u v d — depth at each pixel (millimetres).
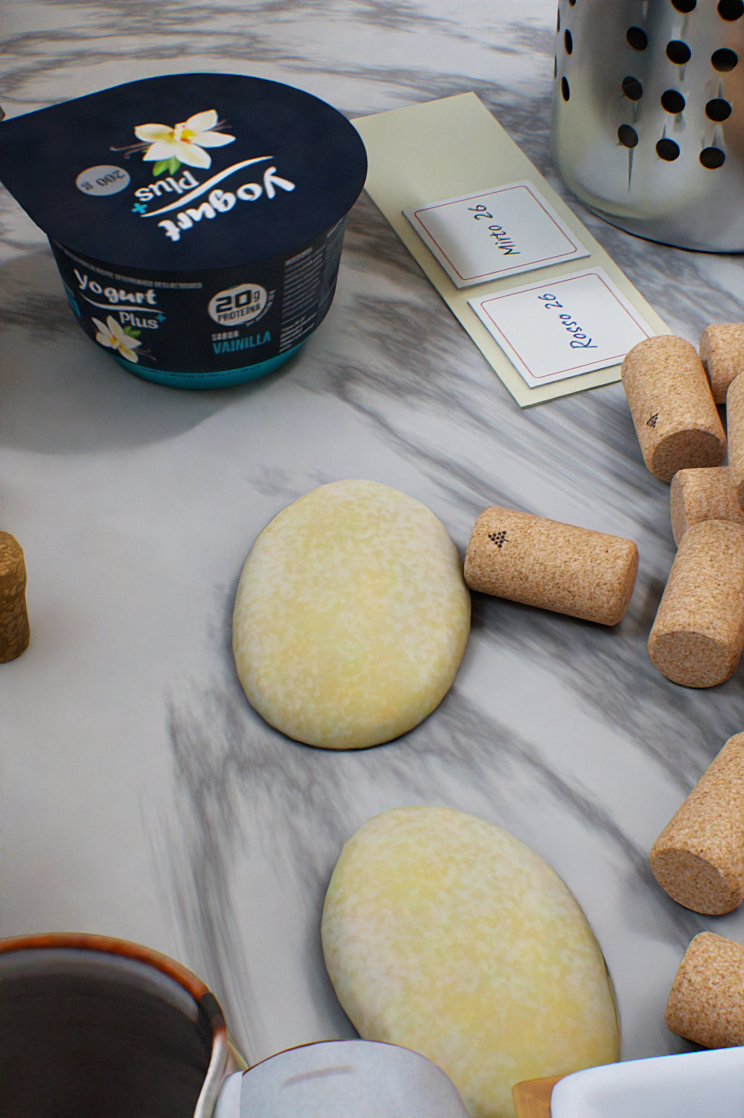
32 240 701
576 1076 412
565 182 713
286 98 651
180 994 367
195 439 626
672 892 498
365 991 469
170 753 537
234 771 533
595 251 691
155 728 544
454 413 634
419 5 810
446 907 481
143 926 498
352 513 577
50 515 603
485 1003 465
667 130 662
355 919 480
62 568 587
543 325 660
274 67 779
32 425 632
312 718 536
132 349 625
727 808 492
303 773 532
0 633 552
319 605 553
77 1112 406
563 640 565
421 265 686
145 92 655
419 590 559
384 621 551
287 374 648
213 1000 361
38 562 589
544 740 539
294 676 540
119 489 611
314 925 498
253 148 631
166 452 622
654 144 668
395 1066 348
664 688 552
